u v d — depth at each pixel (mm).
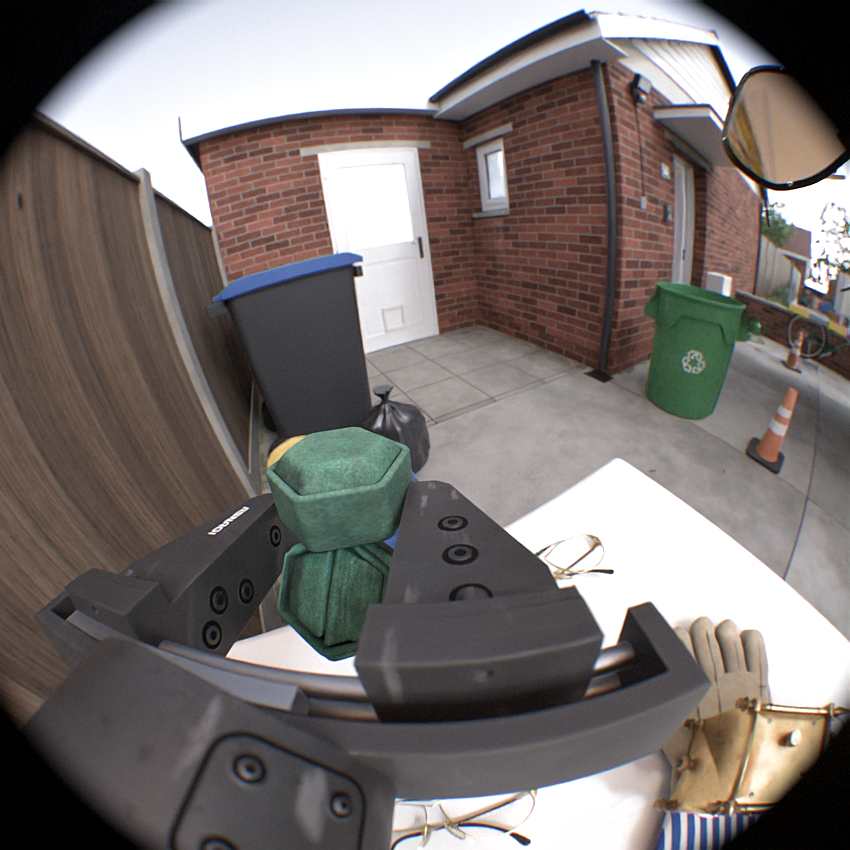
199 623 58
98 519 314
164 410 696
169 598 53
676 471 1305
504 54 1114
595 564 287
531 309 2725
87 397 355
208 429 1045
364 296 2851
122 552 347
